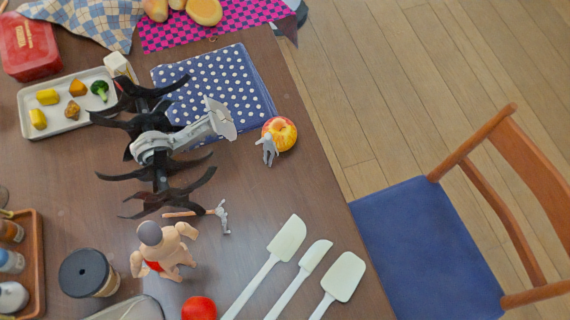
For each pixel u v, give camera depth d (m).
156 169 0.757
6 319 0.708
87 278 0.678
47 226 0.825
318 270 0.803
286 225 0.831
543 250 1.595
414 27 2.037
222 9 1.066
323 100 1.850
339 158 1.735
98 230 0.824
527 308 1.505
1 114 0.927
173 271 0.719
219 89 0.960
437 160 1.742
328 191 0.870
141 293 0.778
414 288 1.059
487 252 1.587
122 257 0.804
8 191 0.853
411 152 1.759
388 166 1.725
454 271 1.080
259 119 0.928
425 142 1.776
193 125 0.765
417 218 1.136
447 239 1.115
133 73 0.908
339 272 0.790
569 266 1.571
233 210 0.848
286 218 0.844
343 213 0.851
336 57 1.949
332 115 1.819
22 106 0.923
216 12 0.998
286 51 1.956
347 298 0.765
